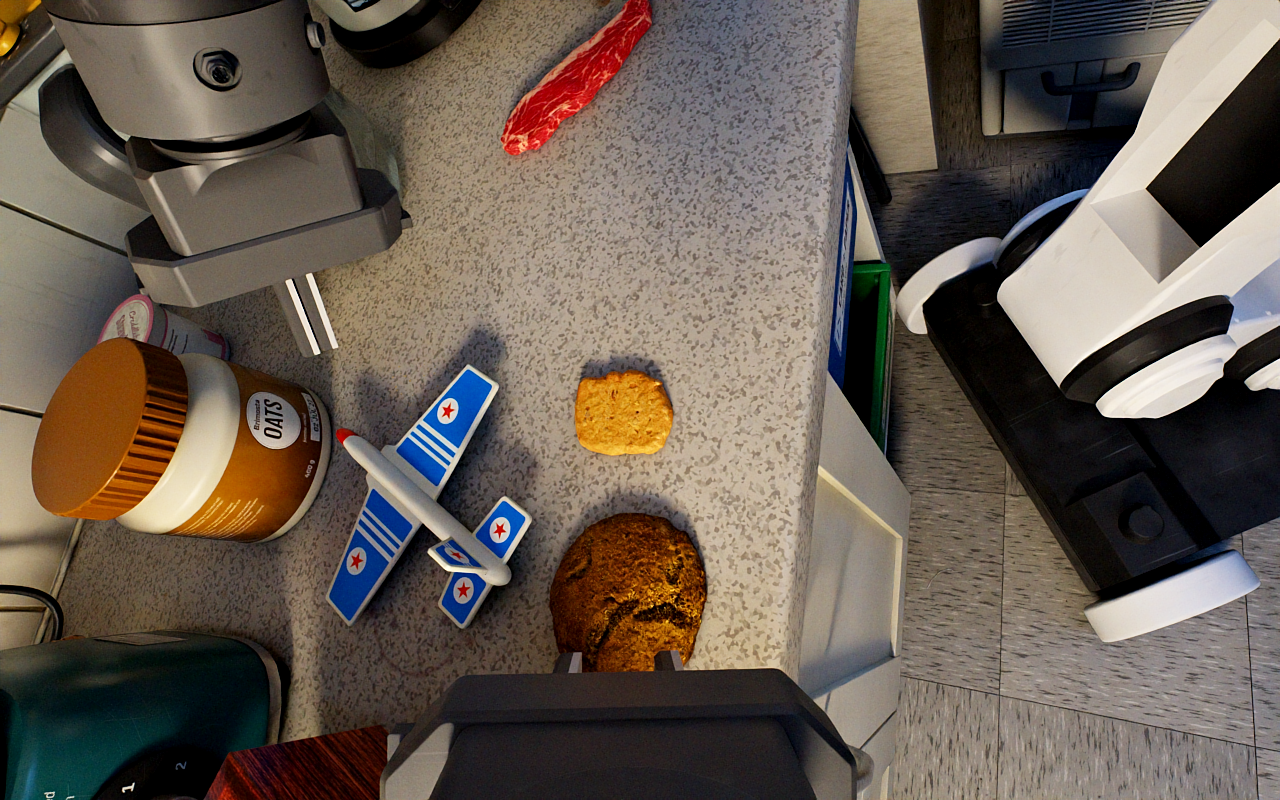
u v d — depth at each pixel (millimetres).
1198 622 961
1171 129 487
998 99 1160
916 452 1186
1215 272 496
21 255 540
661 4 474
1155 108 476
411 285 495
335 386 497
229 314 581
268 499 438
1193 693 941
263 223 308
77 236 575
